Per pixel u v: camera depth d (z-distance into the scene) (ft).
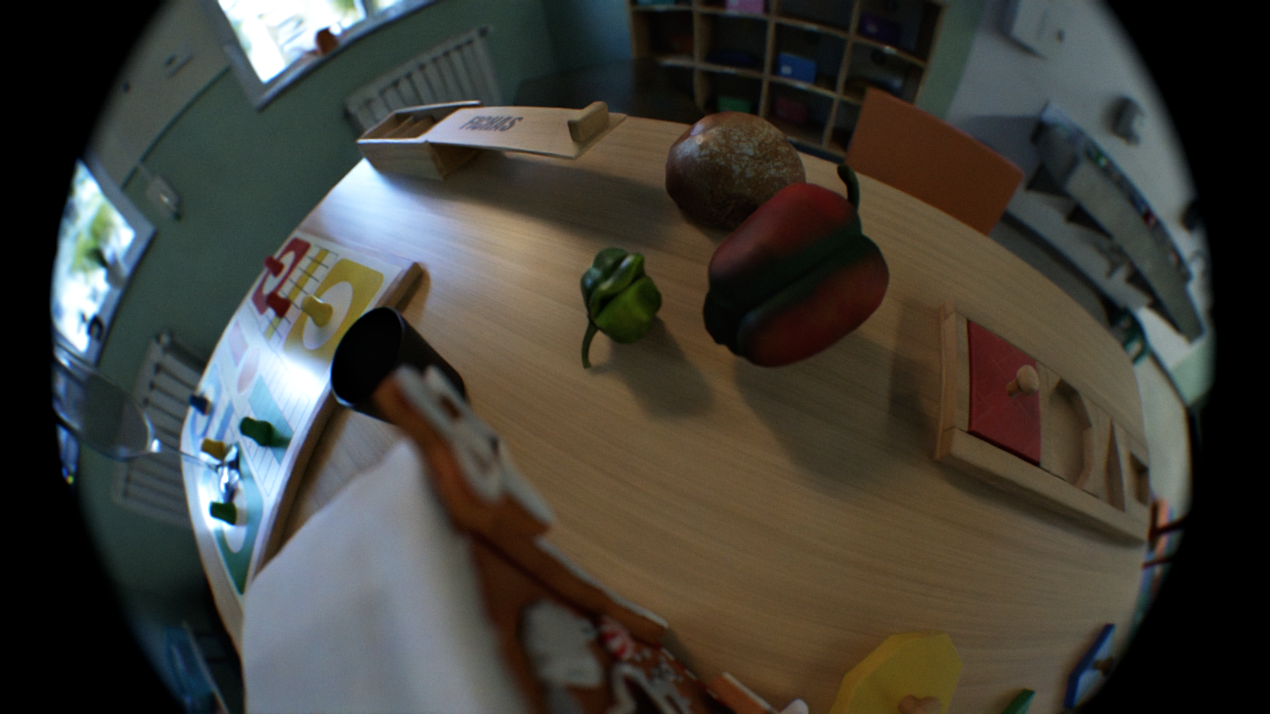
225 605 0.288
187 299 1.686
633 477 0.487
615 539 0.443
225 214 1.941
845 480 0.440
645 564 0.421
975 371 0.422
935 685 0.196
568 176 0.874
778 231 0.398
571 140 0.695
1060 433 0.341
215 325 2.181
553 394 0.565
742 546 0.418
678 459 0.493
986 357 0.429
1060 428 0.345
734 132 0.574
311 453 0.531
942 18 1.636
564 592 0.259
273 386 0.601
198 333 1.929
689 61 4.176
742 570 0.401
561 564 0.262
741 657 0.332
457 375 0.569
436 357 0.498
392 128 1.200
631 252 0.702
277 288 0.824
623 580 0.412
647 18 4.052
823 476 0.449
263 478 0.470
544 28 5.181
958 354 0.447
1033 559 0.258
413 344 0.427
